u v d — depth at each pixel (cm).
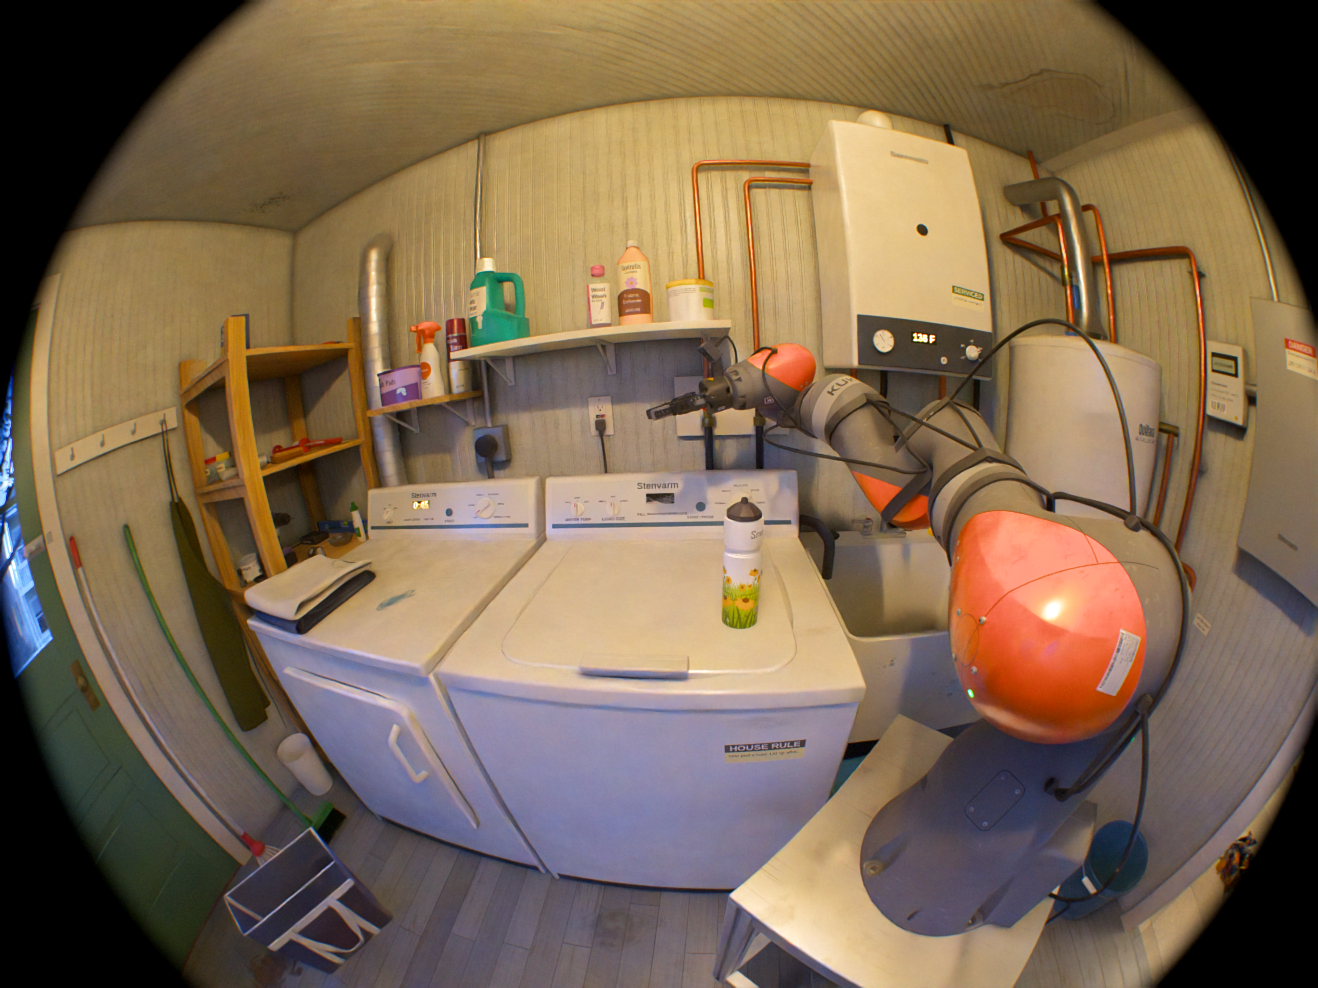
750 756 59.6
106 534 36.0
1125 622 13.4
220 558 85.4
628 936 74.6
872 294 76.6
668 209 96.0
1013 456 87.3
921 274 73.0
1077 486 67.0
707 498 107.4
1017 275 87.7
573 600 79.8
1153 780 42.6
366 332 103.8
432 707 65.2
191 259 50.5
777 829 68.2
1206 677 34.8
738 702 55.1
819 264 96.2
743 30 47.6
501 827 80.7
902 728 55.1
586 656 59.2
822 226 86.9
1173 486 56.0
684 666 56.2
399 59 36.7
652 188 93.8
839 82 64.2
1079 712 14.4
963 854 22.8
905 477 55.2
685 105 81.8
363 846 87.4
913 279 73.8
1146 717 11.6
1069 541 18.7
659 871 79.5
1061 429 68.3
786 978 57.6
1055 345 63.8
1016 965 13.0
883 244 71.9
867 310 78.0
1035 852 19.2
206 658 74.7
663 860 76.7
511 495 113.9
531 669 60.5
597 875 84.3
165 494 62.5
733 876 78.5
